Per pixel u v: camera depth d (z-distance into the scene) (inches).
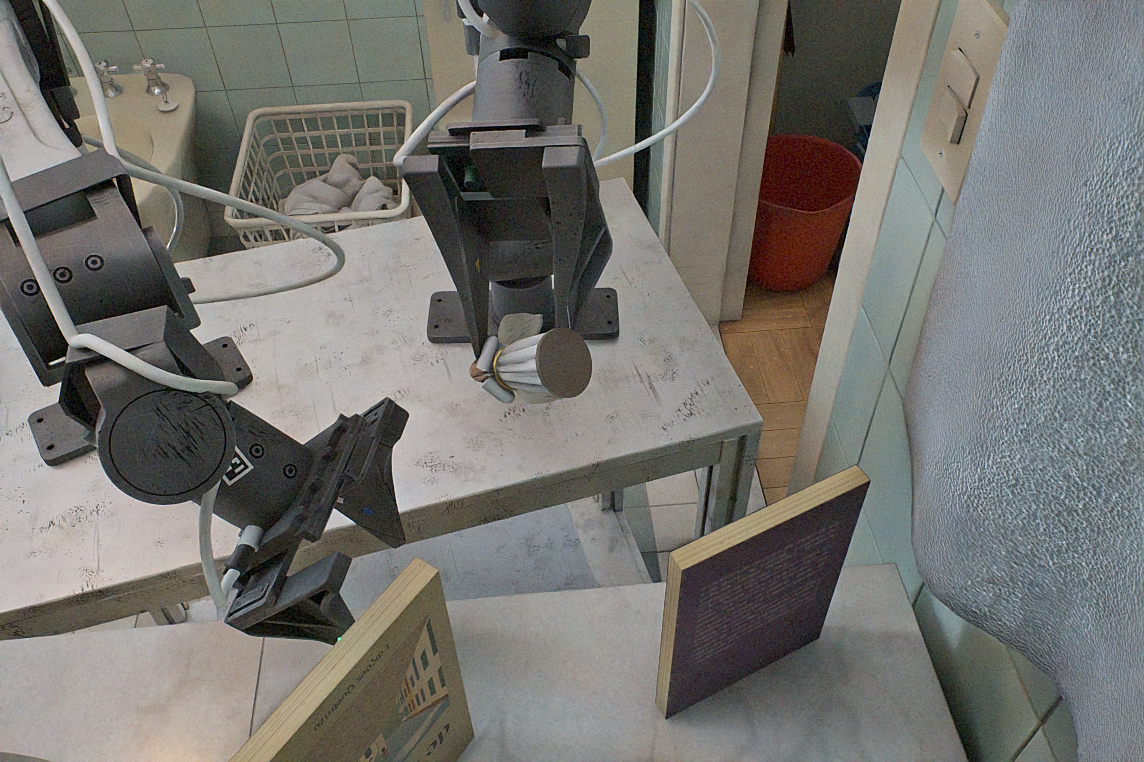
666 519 71.64
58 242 19.12
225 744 26.85
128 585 33.09
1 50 22.04
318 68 88.95
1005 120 17.81
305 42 87.08
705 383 38.62
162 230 78.61
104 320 18.38
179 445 17.64
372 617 20.04
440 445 36.69
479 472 35.80
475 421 37.47
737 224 77.98
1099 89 14.23
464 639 28.84
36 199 19.52
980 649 26.88
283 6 84.59
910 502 31.02
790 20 87.81
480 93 21.74
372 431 22.12
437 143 20.46
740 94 68.94
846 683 27.75
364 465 21.47
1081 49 15.07
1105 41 14.23
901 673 27.94
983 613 19.80
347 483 21.45
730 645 25.81
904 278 30.12
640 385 38.60
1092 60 14.62
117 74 87.74
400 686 21.52
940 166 26.29
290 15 85.20
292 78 89.43
